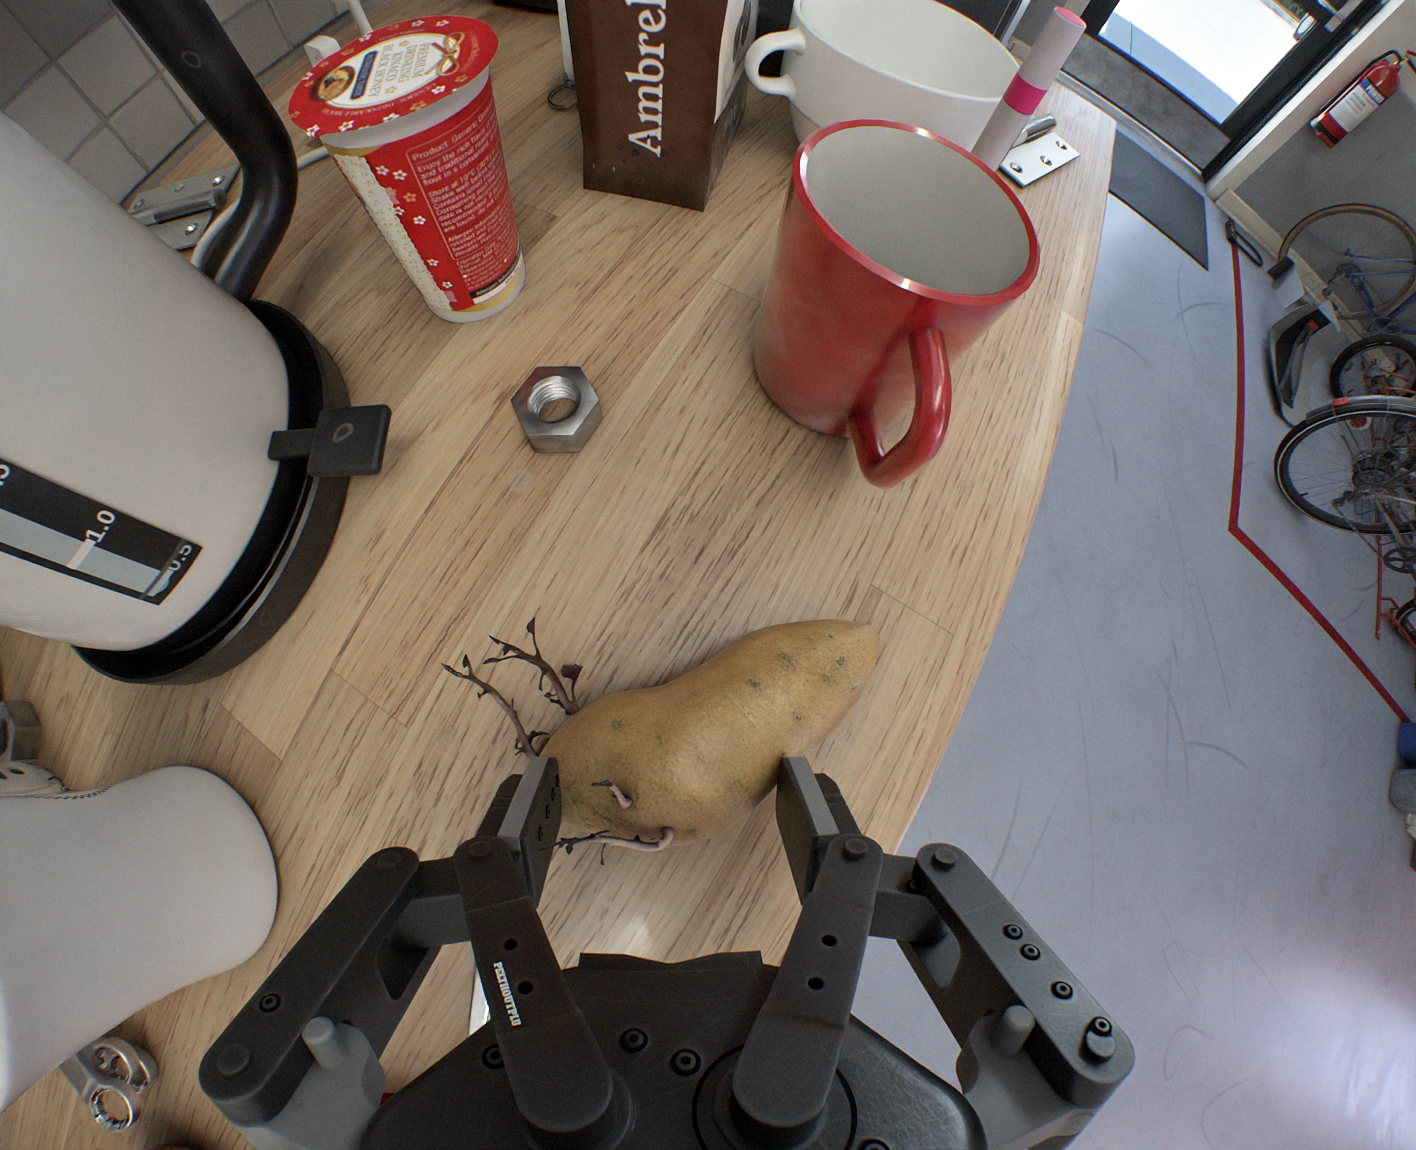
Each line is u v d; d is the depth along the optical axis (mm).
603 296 224
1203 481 1342
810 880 113
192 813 138
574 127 248
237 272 151
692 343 222
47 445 80
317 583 189
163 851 117
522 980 65
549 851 127
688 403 216
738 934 176
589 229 232
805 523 210
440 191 144
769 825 186
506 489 203
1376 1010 1000
